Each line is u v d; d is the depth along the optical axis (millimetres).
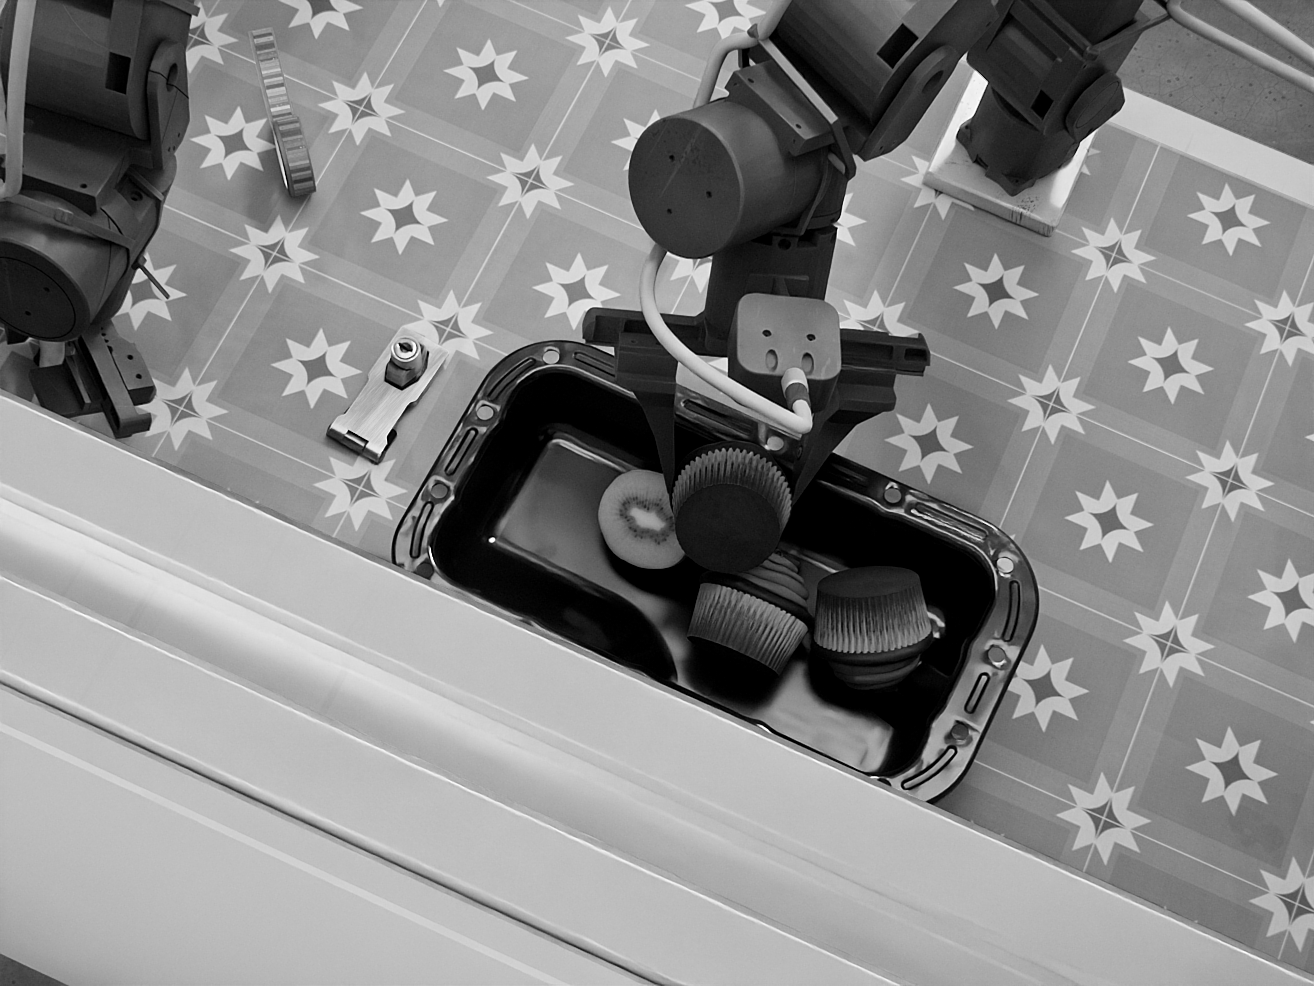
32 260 801
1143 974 250
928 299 1082
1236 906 979
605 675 258
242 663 264
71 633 255
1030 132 1043
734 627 944
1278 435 1070
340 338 1048
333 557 261
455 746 263
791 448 966
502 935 246
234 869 276
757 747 256
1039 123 994
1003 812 987
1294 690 1021
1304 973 253
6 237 796
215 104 1091
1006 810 987
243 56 1102
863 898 258
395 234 1072
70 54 782
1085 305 1088
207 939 393
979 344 1075
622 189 1092
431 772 252
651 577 1011
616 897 248
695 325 887
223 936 373
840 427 910
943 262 1091
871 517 963
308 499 1016
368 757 252
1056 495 1048
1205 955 251
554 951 245
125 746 250
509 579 998
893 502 1040
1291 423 1073
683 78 1119
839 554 1013
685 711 257
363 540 1010
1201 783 1000
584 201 1087
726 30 1132
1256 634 1030
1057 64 960
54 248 801
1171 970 250
